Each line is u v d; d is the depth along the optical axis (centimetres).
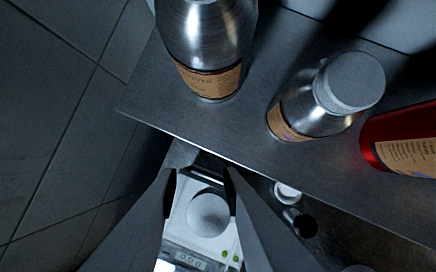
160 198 8.2
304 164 27.3
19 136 29.2
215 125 28.0
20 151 30.3
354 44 28.4
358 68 13.1
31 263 42.6
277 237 5.7
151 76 28.7
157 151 89.4
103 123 45.8
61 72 31.2
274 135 25.8
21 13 23.8
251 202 7.8
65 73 31.9
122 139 56.6
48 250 45.9
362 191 26.9
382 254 67.1
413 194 26.8
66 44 30.2
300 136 19.8
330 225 68.1
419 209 26.6
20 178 32.1
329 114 15.1
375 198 26.8
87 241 61.5
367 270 64.9
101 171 53.0
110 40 37.9
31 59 26.6
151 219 6.7
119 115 50.5
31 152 32.0
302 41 28.6
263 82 28.3
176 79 28.5
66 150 38.6
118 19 37.7
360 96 13.0
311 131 17.1
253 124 27.9
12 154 29.4
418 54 27.7
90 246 64.8
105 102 43.6
